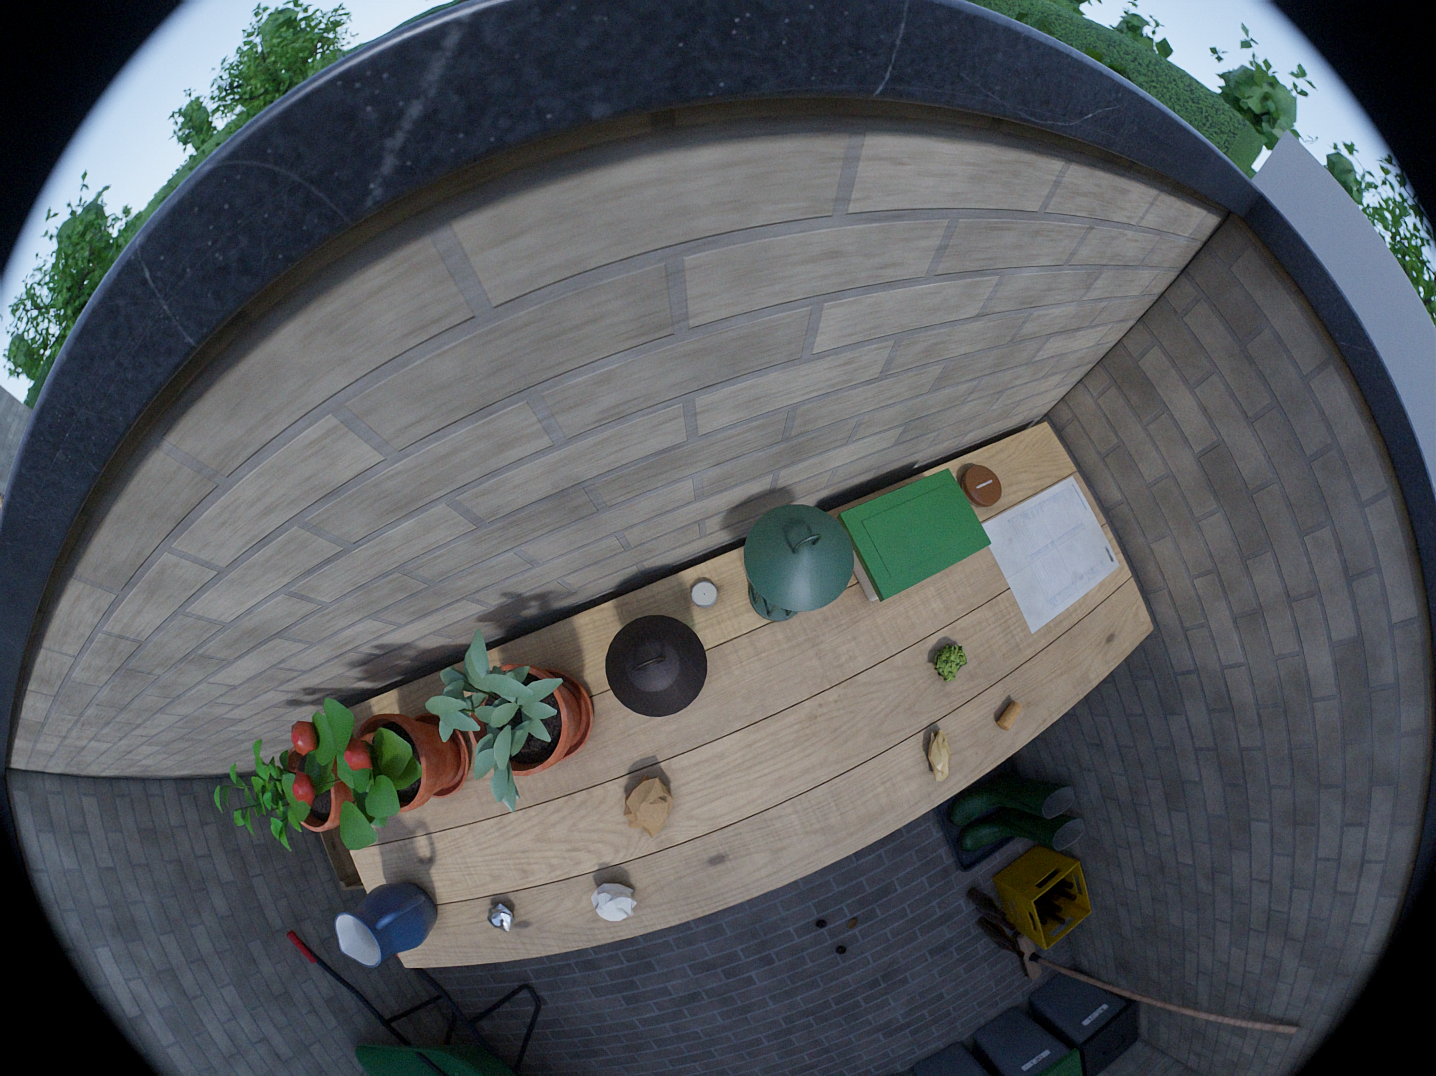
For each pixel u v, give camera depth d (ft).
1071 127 0.426
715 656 2.068
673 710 1.566
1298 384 0.803
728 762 1.921
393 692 1.958
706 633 2.100
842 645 2.088
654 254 0.631
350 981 2.327
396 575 1.152
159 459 0.353
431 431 0.754
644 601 2.141
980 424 2.223
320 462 0.643
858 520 2.003
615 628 2.100
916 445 2.112
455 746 1.838
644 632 1.601
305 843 3.087
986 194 0.679
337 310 0.429
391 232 0.383
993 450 2.439
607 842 1.788
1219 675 1.651
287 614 0.988
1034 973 3.254
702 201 0.564
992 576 2.198
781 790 1.882
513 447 0.929
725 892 1.724
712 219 0.604
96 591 0.343
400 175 0.281
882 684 2.032
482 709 1.413
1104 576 2.203
